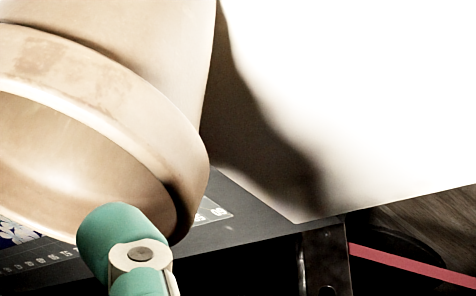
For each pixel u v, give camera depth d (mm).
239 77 408
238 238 637
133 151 280
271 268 3091
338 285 1761
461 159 405
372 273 2687
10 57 276
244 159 472
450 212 2374
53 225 365
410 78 367
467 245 2496
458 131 388
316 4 348
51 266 831
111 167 370
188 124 298
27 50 277
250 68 399
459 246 2516
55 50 278
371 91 384
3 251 839
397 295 2937
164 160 286
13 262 857
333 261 1788
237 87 415
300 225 587
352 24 351
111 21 301
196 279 3422
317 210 493
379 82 377
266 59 389
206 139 467
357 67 373
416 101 379
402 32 345
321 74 385
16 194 365
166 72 306
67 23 295
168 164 287
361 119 404
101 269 230
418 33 342
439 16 331
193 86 321
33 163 369
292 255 2941
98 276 233
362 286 2968
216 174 565
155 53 305
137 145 278
